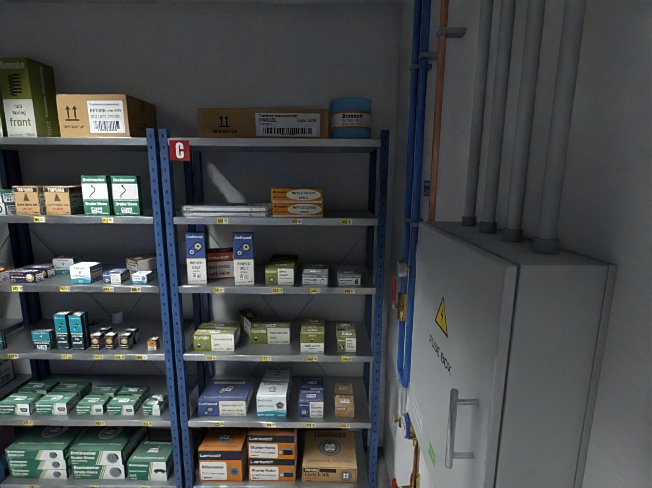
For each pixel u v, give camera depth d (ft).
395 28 6.290
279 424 6.120
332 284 5.825
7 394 6.859
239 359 5.899
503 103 2.258
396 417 6.351
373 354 5.919
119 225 6.966
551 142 1.696
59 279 6.001
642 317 1.427
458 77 3.458
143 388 6.721
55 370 7.549
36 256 7.090
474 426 1.859
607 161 1.611
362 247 7.024
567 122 1.651
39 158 6.737
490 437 1.710
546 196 1.735
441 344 2.400
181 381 5.979
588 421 1.688
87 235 7.007
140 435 7.050
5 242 7.041
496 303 1.629
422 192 4.731
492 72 2.744
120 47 6.370
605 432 1.611
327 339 6.467
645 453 1.409
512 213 2.068
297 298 7.226
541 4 1.855
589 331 1.604
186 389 6.056
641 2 1.442
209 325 6.316
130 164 6.749
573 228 1.830
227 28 6.303
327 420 6.161
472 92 3.120
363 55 6.374
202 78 6.459
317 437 7.153
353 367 7.502
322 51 6.365
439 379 2.437
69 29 6.319
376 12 6.244
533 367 1.638
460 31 3.266
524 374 1.645
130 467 6.421
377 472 7.161
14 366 7.537
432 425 2.588
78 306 7.281
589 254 1.718
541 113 2.111
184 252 7.060
